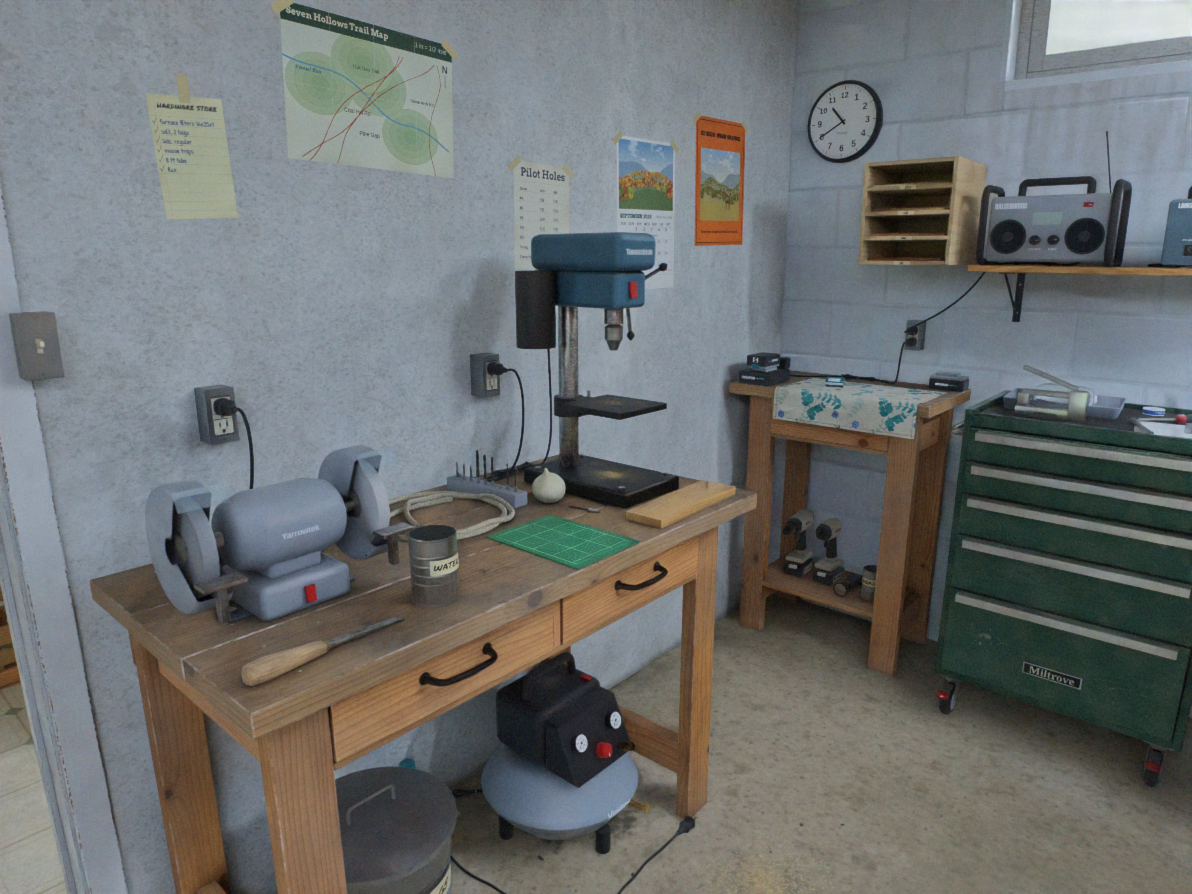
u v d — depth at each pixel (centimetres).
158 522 109.5
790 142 286.4
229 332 143.1
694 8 231.3
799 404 256.6
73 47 117.6
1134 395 229.9
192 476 142.1
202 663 102.8
